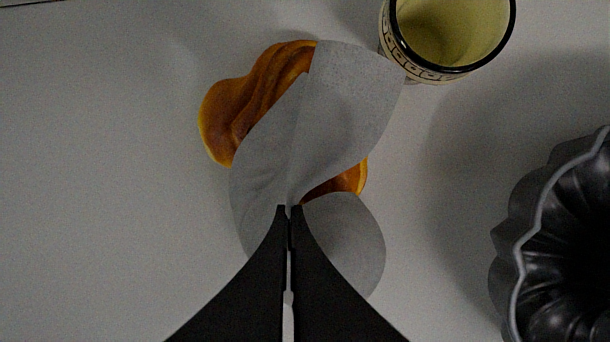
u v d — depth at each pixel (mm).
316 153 175
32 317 384
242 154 328
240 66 373
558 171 273
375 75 184
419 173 374
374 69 183
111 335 384
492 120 372
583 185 364
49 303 384
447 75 269
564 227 361
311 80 182
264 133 323
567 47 369
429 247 377
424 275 378
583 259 342
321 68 178
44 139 378
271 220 218
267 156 313
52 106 377
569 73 369
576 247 348
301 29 372
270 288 120
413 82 340
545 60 369
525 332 358
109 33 374
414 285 378
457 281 377
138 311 383
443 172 374
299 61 336
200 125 350
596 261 331
